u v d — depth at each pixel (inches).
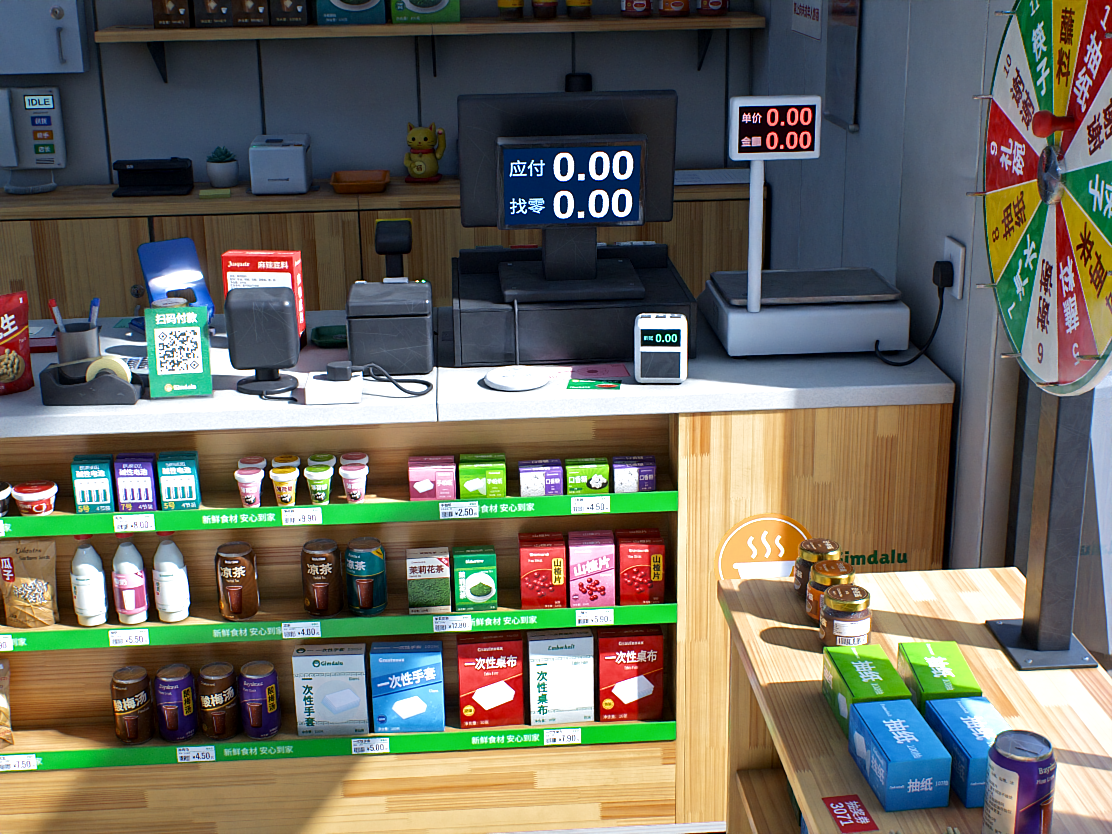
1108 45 66.68
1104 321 68.13
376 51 163.66
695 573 103.17
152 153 165.40
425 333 102.68
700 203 157.87
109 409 97.74
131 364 104.67
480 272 113.50
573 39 164.83
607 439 104.71
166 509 100.69
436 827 107.79
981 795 66.28
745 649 80.92
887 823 65.45
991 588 87.39
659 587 104.21
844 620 79.25
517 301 104.65
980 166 95.47
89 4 160.39
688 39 165.35
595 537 104.64
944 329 103.73
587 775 107.30
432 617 102.78
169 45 162.13
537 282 106.82
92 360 101.90
